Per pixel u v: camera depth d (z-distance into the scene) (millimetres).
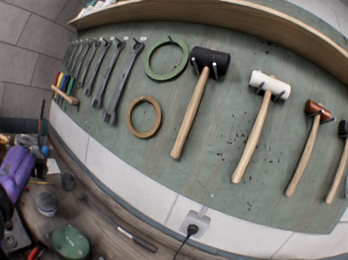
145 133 433
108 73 499
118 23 534
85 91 539
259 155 349
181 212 446
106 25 565
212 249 402
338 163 251
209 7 307
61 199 397
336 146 260
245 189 355
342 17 212
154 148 441
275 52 338
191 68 415
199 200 392
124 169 522
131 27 503
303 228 270
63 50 727
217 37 393
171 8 361
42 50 545
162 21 456
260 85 301
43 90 688
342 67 198
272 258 316
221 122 384
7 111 387
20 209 170
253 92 360
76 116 587
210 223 414
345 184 209
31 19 312
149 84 455
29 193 274
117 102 495
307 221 270
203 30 407
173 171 420
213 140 389
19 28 252
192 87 412
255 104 358
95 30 596
